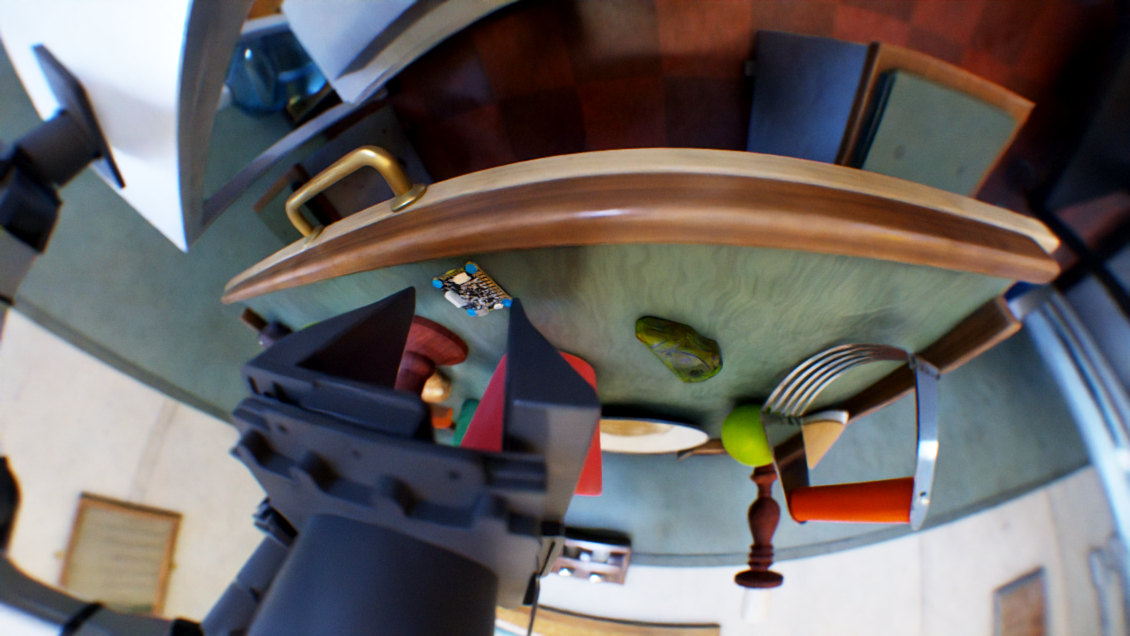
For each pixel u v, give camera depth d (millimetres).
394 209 114
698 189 71
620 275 128
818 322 120
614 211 73
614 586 440
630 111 595
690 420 313
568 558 435
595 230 79
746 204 63
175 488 248
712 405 257
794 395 181
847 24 196
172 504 227
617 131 656
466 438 172
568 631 384
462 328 201
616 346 185
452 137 730
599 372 225
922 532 214
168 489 230
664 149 89
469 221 87
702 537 455
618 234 78
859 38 205
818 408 235
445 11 284
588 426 63
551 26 424
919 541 209
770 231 62
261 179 507
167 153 69
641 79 510
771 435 176
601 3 359
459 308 178
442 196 108
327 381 50
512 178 99
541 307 161
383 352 99
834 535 334
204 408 377
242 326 514
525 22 419
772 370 177
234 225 456
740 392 220
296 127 554
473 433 169
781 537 388
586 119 641
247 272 221
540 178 95
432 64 516
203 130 85
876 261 74
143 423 210
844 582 259
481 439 160
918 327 92
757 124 466
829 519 101
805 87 252
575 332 178
